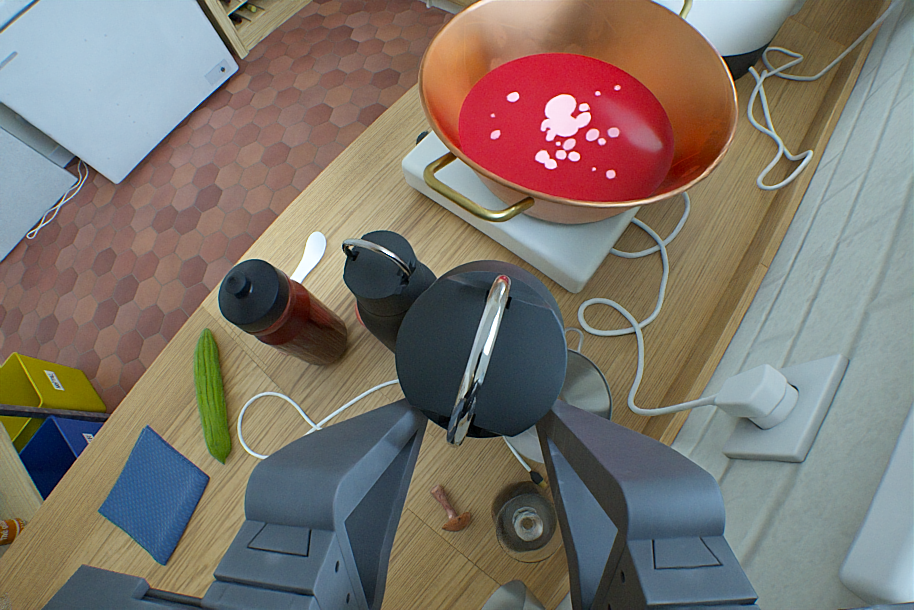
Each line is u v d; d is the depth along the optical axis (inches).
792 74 23.36
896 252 8.78
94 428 50.90
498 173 16.59
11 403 52.15
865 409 6.99
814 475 7.23
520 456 17.98
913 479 3.96
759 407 9.13
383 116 24.38
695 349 18.11
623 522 2.57
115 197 70.59
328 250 21.81
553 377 4.29
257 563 2.38
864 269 9.75
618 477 2.75
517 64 18.48
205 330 20.46
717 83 14.22
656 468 2.83
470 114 17.68
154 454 18.97
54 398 48.65
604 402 16.34
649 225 20.76
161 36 59.78
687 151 15.29
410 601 16.46
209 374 18.91
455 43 16.27
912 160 10.24
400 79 72.03
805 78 22.78
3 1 41.05
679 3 18.56
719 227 20.42
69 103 54.59
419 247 21.38
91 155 62.15
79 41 50.70
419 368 4.45
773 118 22.35
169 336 60.33
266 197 66.41
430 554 17.02
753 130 22.16
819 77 22.91
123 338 61.04
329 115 70.78
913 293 7.46
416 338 4.44
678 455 3.02
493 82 18.20
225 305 12.83
